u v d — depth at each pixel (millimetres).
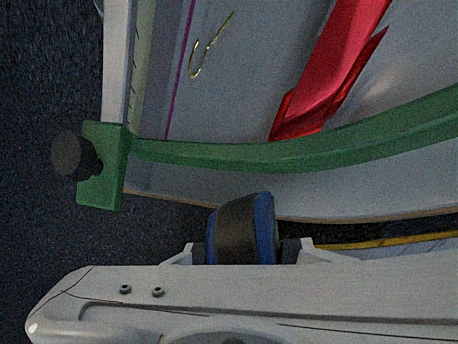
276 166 217
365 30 212
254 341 74
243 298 104
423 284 92
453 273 93
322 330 87
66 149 197
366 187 259
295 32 260
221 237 147
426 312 84
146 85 258
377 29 249
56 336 99
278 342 71
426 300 87
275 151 205
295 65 261
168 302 113
